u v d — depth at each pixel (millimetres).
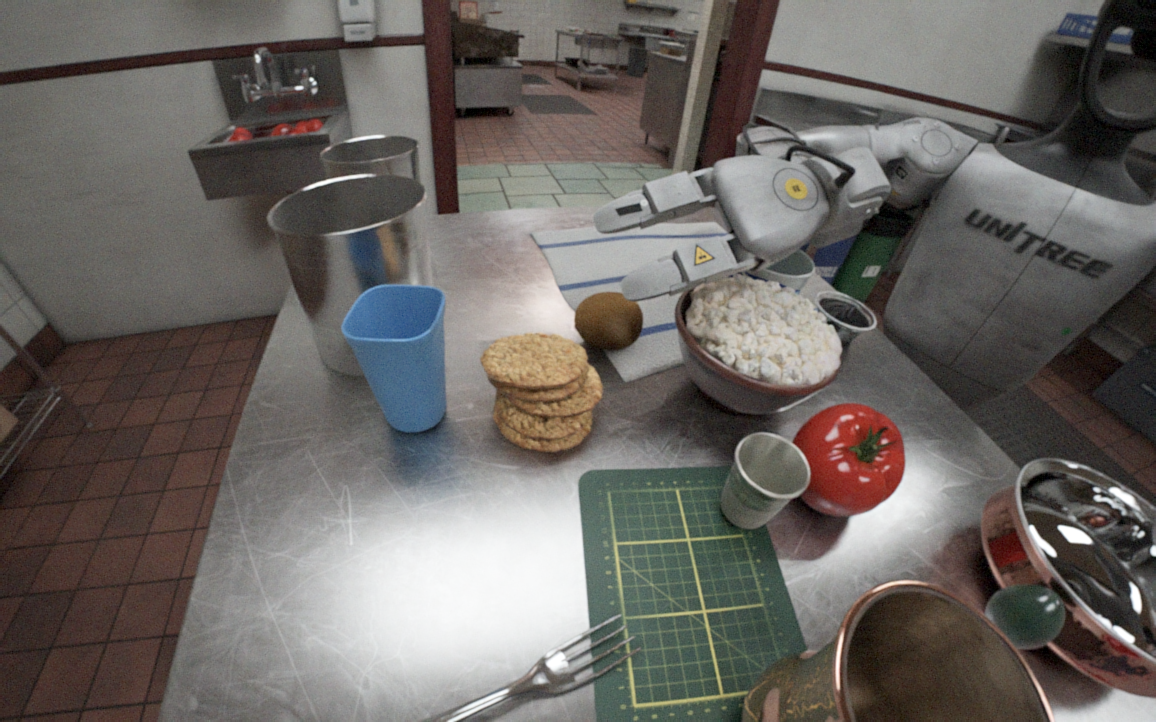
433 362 298
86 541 1055
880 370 441
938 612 146
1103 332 2021
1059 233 331
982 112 1988
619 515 300
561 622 247
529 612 250
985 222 369
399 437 338
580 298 488
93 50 1065
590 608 252
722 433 363
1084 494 269
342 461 317
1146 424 1675
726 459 343
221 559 251
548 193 3091
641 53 8633
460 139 4121
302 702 200
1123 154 302
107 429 1351
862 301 2030
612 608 252
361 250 301
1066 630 202
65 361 1583
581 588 264
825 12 1521
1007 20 1648
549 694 217
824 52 1639
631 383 399
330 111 1388
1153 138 1669
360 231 290
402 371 287
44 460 1224
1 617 868
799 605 258
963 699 139
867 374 434
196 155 1078
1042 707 114
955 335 437
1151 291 314
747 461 301
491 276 514
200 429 1395
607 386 394
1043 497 288
